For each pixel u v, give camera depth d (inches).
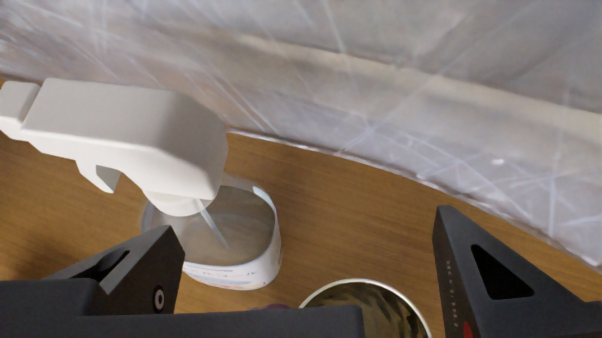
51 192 14.13
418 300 12.58
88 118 5.63
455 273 4.39
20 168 14.55
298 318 2.96
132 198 14.05
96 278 4.25
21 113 5.70
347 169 14.54
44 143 5.77
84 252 13.20
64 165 14.60
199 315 3.05
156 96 5.78
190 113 5.89
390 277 12.90
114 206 13.91
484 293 4.00
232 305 12.51
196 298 12.60
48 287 3.35
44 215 13.75
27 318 3.14
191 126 5.86
